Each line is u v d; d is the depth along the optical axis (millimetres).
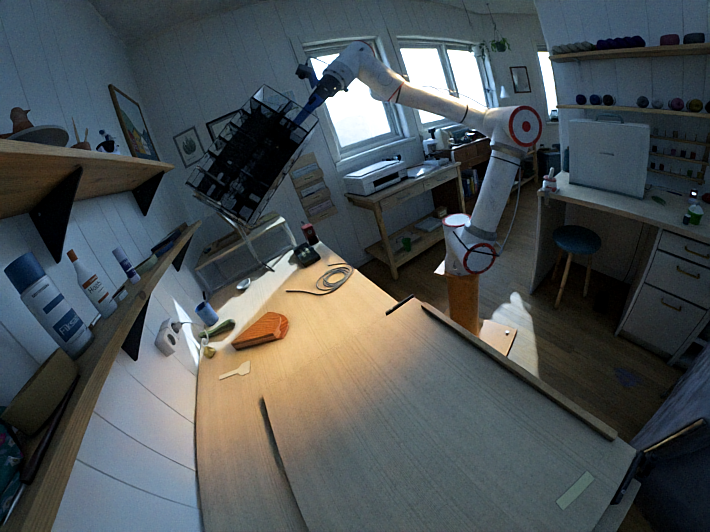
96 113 466
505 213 2355
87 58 367
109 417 229
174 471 288
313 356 589
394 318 600
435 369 439
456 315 1028
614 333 839
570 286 1253
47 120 223
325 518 238
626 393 576
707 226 311
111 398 260
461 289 925
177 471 296
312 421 411
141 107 981
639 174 575
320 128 1734
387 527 211
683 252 403
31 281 127
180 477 290
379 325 596
